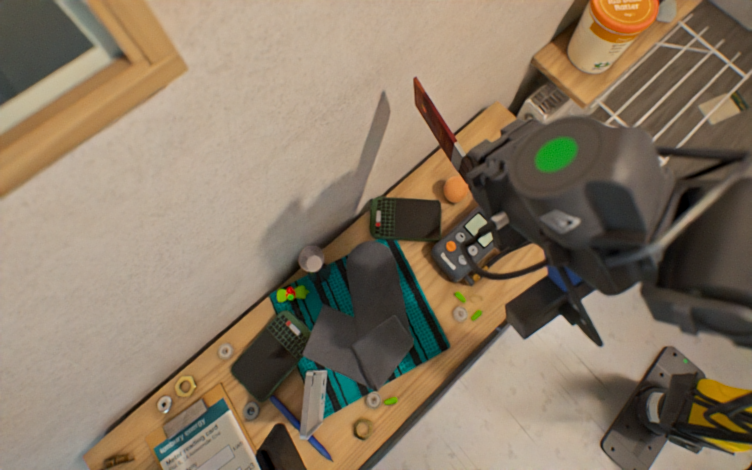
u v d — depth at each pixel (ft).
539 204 0.746
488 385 2.098
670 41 6.275
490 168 1.072
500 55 2.307
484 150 1.089
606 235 0.765
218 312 2.124
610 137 0.696
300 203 1.864
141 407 2.146
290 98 1.262
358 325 2.251
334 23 1.157
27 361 1.290
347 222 2.550
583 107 2.672
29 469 1.888
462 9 1.617
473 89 2.404
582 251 0.876
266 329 2.220
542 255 2.409
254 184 1.474
